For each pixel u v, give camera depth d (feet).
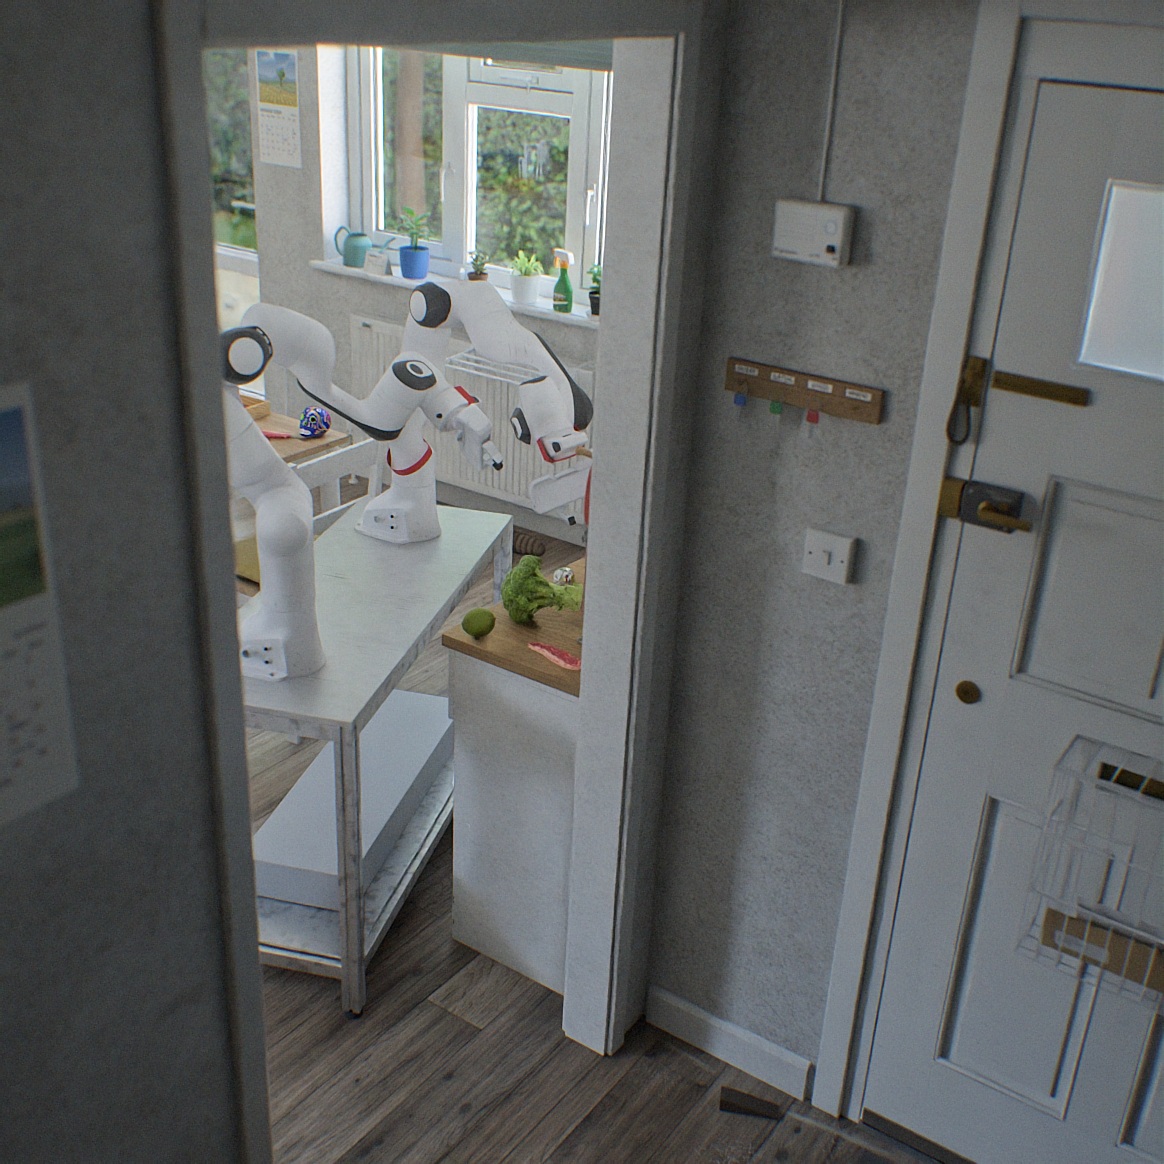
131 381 4.680
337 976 9.667
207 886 5.699
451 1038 9.675
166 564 5.034
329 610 10.207
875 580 7.777
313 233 18.857
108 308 4.523
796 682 8.305
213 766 5.496
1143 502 6.837
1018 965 8.085
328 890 10.047
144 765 5.217
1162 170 6.270
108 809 5.126
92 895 5.177
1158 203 6.381
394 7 5.149
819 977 8.940
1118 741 7.265
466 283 10.452
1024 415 6.995
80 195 4.322
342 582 10.664
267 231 19.347
